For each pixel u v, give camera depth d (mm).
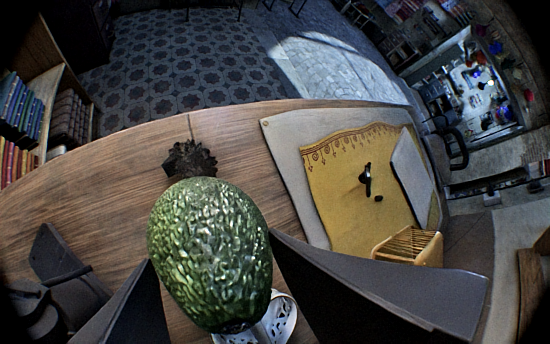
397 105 454
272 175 209
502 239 206
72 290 60
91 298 74
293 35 1728
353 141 271
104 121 742
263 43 1459
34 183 74
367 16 2776
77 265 85
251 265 52
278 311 162
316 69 1672
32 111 172
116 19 827
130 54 877
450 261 321
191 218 56
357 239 227
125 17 877
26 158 164
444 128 419
